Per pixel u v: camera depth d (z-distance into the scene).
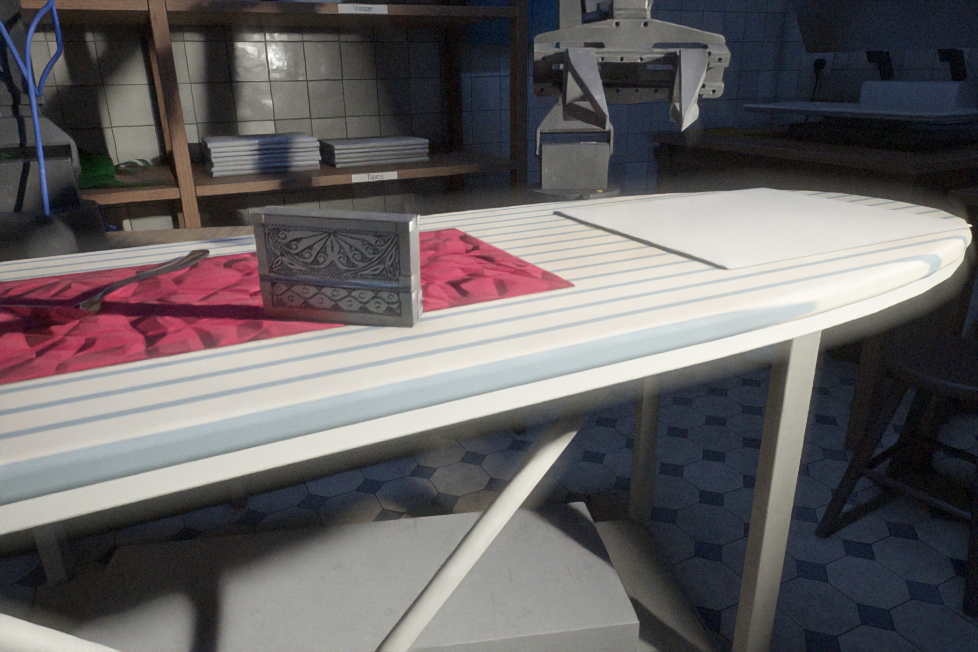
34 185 0.832
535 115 2.241
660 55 0.532
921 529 1.607
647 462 1.357
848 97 2.397
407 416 0.352
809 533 1.599
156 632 1.017
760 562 0.904
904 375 1.386
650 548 1.331
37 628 0.458
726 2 2.435
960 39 1.808
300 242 0.401
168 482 0.307
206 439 0.307
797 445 0.848
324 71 1.914
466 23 1.851
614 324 0.410
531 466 0.690
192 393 0.331
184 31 1.738
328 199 2.028
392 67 1.993
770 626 0.947
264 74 1.850
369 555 1.172
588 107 0.501
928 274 0.553
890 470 1.718
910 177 1.654
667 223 0.662
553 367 0.381
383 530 1.235
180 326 0.413
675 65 0.526
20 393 0.334
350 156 1.695
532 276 0.498
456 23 1.845
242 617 1.043
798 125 2.116
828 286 0.478
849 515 1.661
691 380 2.386
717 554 1.536
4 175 0.817
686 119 0.478
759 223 0.655
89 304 0.439
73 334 0.403
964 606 1.360
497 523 0.687
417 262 0.407
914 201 1.675
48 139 0.835
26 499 0.283
